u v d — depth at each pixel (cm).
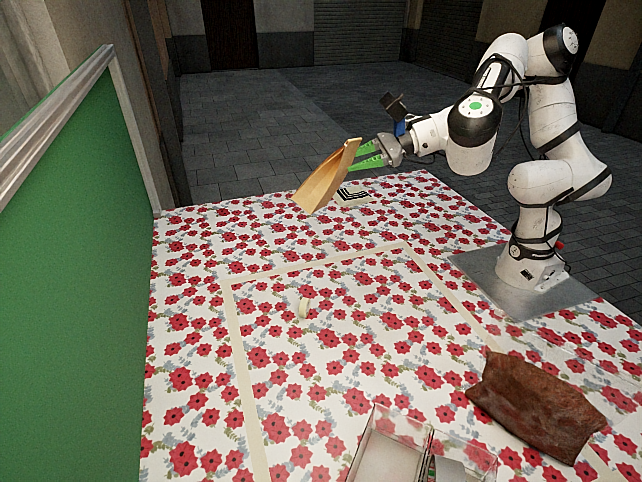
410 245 131.8
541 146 98.8
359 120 536.3
